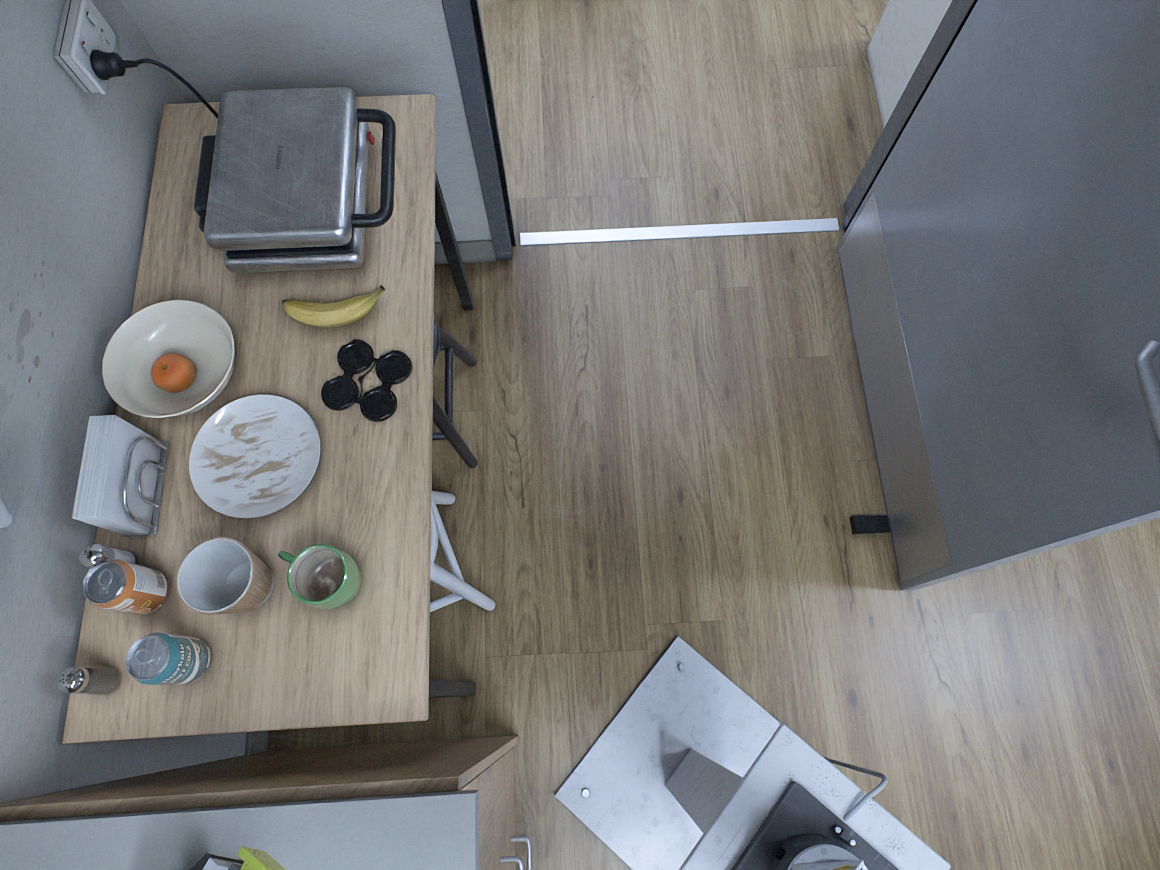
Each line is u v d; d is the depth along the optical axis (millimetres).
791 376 2036
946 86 1513
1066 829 1683
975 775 1718
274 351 1246
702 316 2094
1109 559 1878
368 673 1082
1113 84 1064
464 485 1935
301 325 1262
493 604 1821
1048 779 1716
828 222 2191
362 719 1062
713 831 853
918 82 1720
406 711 1065
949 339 1548
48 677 1055
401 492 1169
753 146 2281
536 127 2302
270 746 1734
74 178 1166
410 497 1166
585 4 2461
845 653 1803
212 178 1217
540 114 2318
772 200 2219
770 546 1886
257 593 1056
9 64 1043
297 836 872
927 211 1614
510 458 1959
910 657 1801
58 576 1084
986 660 1799
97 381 1195
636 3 2463
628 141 2286
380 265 1299
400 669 1084
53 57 1134
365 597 1117
